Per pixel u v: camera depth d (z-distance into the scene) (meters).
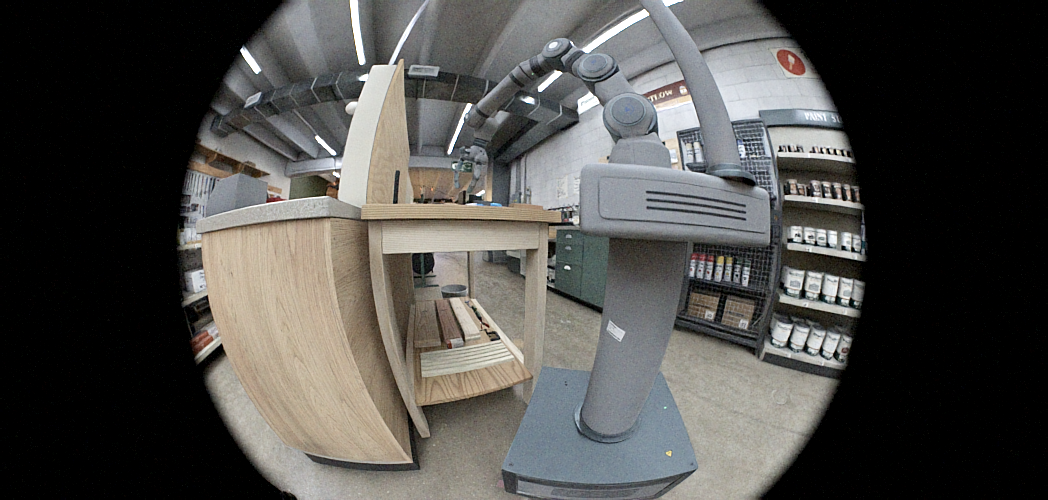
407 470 0.308
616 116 0.304
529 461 0.283
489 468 0.403
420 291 2.432
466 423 0.621
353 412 0.250
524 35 1.422
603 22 0.949
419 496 0.214
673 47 0.132
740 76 0.508
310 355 0.211
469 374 0.695
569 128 2.978
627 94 0.284
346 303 0.295
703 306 1.171
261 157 1.305
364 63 1.093
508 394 0.838
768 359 0.450
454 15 0.994
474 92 2.017
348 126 2.417
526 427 0.397
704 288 1.339
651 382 0.308
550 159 3.542
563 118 2.692
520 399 0.803
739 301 0.817
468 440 0.528
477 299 2.290
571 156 3.018
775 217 0.538
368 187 0.494
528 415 0.443
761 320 0.746
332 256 0.251
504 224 0.589
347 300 0.303
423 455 0.403
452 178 8.458
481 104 0.589
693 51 0.108
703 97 0.131
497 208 0.542
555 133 3.333
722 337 0.895
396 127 0.714
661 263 0.279
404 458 0.302
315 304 0.228
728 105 0.801
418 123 3.002
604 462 0.252
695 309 1.165
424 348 0.839
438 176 7.076
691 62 0.120
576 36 1.300
